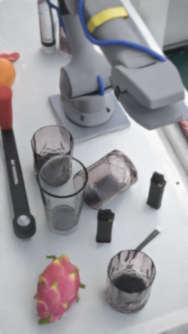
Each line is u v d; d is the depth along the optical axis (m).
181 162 1.338
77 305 1.103
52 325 1.080
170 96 0.927
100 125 1.315
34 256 1.158
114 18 1.035
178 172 1.323
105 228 1.132
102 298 1.111
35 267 1.145
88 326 1.080
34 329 1.076
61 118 1.328
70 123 1.321
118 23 1.028
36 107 1.363
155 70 0.954
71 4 1.103
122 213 1.212
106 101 1.330
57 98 1.360
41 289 1.050
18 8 1.555
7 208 1.216
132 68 0.970
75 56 1.233
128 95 0.998
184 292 1.117
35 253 1.161
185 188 1.248
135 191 1.241
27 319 1.086
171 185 1.250
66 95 1.248
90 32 1.060
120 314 1.093
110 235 1.153
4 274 1.136
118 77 0.982
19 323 1.082
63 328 1.077
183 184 1.253
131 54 0.986
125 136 1.320
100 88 1.240
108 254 1.161
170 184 1.251
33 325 1.080
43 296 1.044
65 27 1.231
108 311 1.096
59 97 1.362
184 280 1.131
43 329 1.076
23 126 1.333
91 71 1.224
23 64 1.438
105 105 1.322
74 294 1.054
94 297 1.112
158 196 1.180
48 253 1.162
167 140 1.372
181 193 1.241
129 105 0.991
